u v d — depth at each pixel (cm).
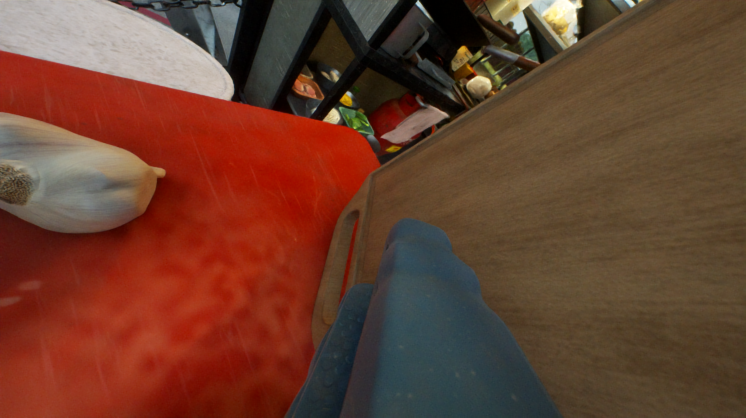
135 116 15.2
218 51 117.4
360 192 20.8
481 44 62.6
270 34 66.1
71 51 32.3
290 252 17.7
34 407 8.5
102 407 9.4
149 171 11.1
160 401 10.4
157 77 38.6
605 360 5.1
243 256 15.5
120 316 10.8
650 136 6.6
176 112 17.1
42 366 9.0
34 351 9.0
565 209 7.3
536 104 10.4
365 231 16.8
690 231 5.1
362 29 43.3
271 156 20.8
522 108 10.9
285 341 14.7
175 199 14.5
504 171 9.8
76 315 10.1
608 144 7.3
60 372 9.2
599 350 5.3
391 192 16.4
